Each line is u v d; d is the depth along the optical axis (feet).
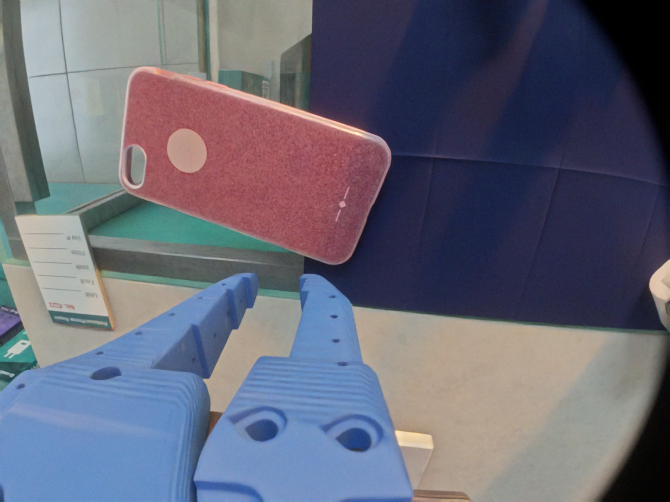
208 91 0.540
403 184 0.575
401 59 0.497
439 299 0.650
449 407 0.758
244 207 0.612
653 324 0.577
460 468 0.838
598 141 0.481
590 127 0.476
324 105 0.547
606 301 0.583
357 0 0.474
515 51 0.459
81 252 0.757
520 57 0.460
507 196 0.548
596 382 0.660
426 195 0.575
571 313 0.607
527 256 0.582
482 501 0.883
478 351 0.683
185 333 0.258
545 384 0.686
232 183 0.598
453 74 0.491
